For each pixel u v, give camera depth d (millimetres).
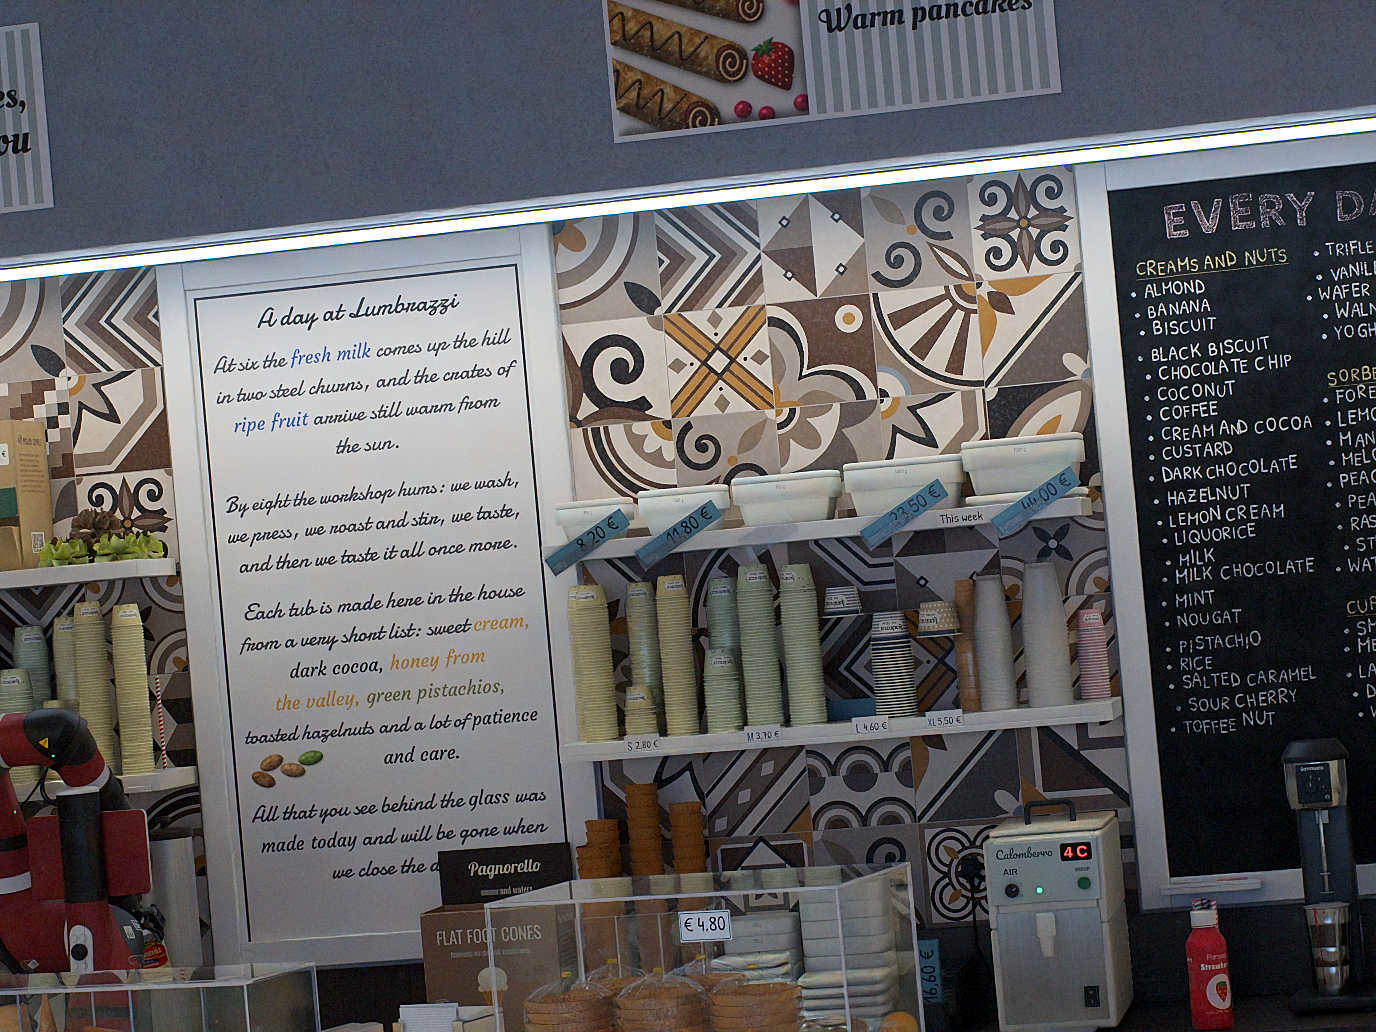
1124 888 7297
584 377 7527
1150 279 7280
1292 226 7223
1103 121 6864
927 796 7379
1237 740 7242
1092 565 7312
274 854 7650
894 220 7396
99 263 7414
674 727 7274
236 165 7213
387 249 7588
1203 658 7256
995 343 7353
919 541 7384
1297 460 7220
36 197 7293
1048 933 6796
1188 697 7262
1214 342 7254
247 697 7663
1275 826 7226
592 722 7304
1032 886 6876
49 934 6886
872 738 7155
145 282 7723
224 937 7655
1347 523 7200
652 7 7036
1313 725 7212
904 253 7392
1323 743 6910
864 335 7408
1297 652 7219
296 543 7642
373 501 7608
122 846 6834
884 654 7172
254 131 7206
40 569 7517
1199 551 7259
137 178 7255
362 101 7160
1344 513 7201
